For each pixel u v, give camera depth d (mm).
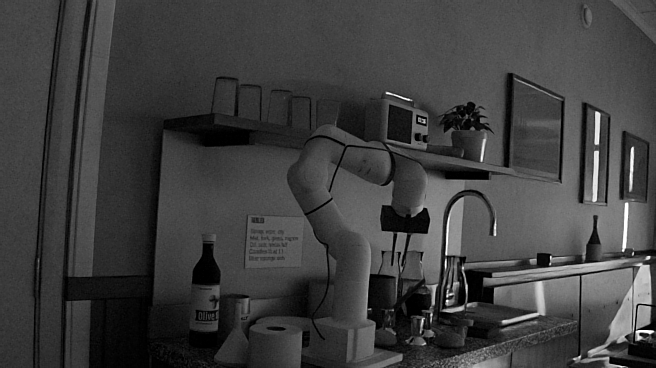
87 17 1303
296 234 1733
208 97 1549
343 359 1254
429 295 1839
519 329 1804
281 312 1687
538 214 2942
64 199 1274
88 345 1303
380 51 2040
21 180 1218
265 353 1136
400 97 1903
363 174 1337
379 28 2034
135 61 1396
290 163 1715
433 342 1573
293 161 1723
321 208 1429
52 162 1255
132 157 1397
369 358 1300
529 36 2850
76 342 1280
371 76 2008
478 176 2173
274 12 1701
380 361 1282
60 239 1268
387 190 2028
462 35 2411
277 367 1135
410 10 2158
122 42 1369
